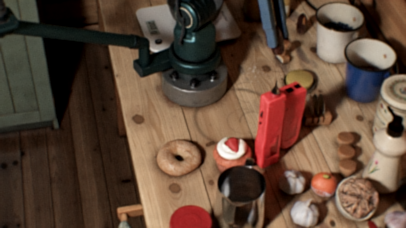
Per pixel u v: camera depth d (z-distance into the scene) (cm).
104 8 184.2
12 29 124.0
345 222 134.8
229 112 156.4
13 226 232.9
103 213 237.4
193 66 151.7
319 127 153.3
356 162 146.0
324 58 169.4
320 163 145.7
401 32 164.9
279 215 135.8
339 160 146.4
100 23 293.8
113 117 270.9
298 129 145.4
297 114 142.0
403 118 143.5
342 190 132.6
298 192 138.1
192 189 140.2
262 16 125.1
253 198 136.1
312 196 139.3
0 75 241.9
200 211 124.0
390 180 137.0
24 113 254.9
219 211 129.0
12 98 249.7
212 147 148.6
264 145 139.4
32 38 234.2
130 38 146.4
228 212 127.1
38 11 230.2
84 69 291.2
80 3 297.6
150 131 151.8
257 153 142.7
